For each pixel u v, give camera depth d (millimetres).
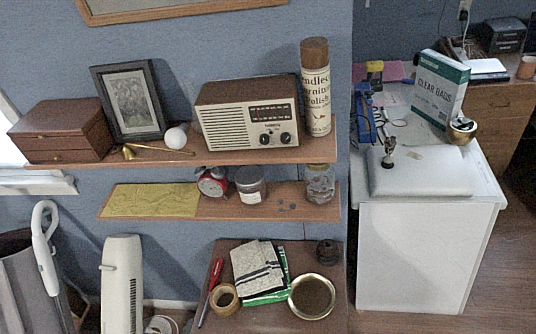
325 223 1289
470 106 1984
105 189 1314
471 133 1507
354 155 1643
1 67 979
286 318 1145
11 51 938
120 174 1241
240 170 1060
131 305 1393
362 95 1716
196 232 1441
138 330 1425
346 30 786
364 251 1568
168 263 1658
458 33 2340
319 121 835
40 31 885
